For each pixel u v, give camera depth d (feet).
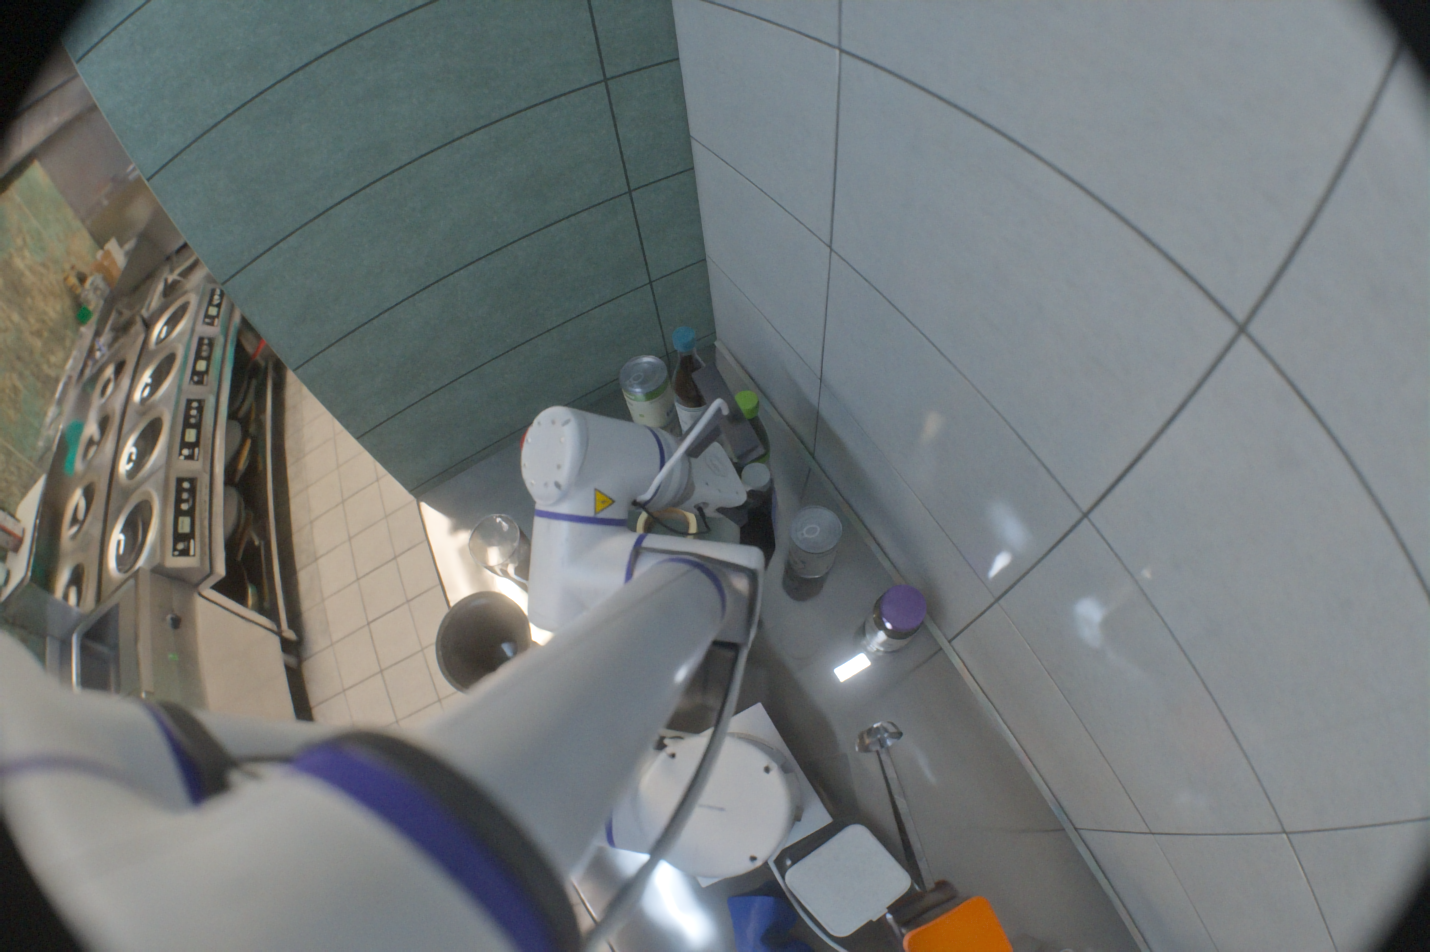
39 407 3.552
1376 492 0.570
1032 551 1.824
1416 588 0.498
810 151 1.817
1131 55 0.666
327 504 6.937
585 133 2.303
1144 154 0.783
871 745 2.587
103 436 4.276
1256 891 1.020
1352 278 0.494
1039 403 1.473
